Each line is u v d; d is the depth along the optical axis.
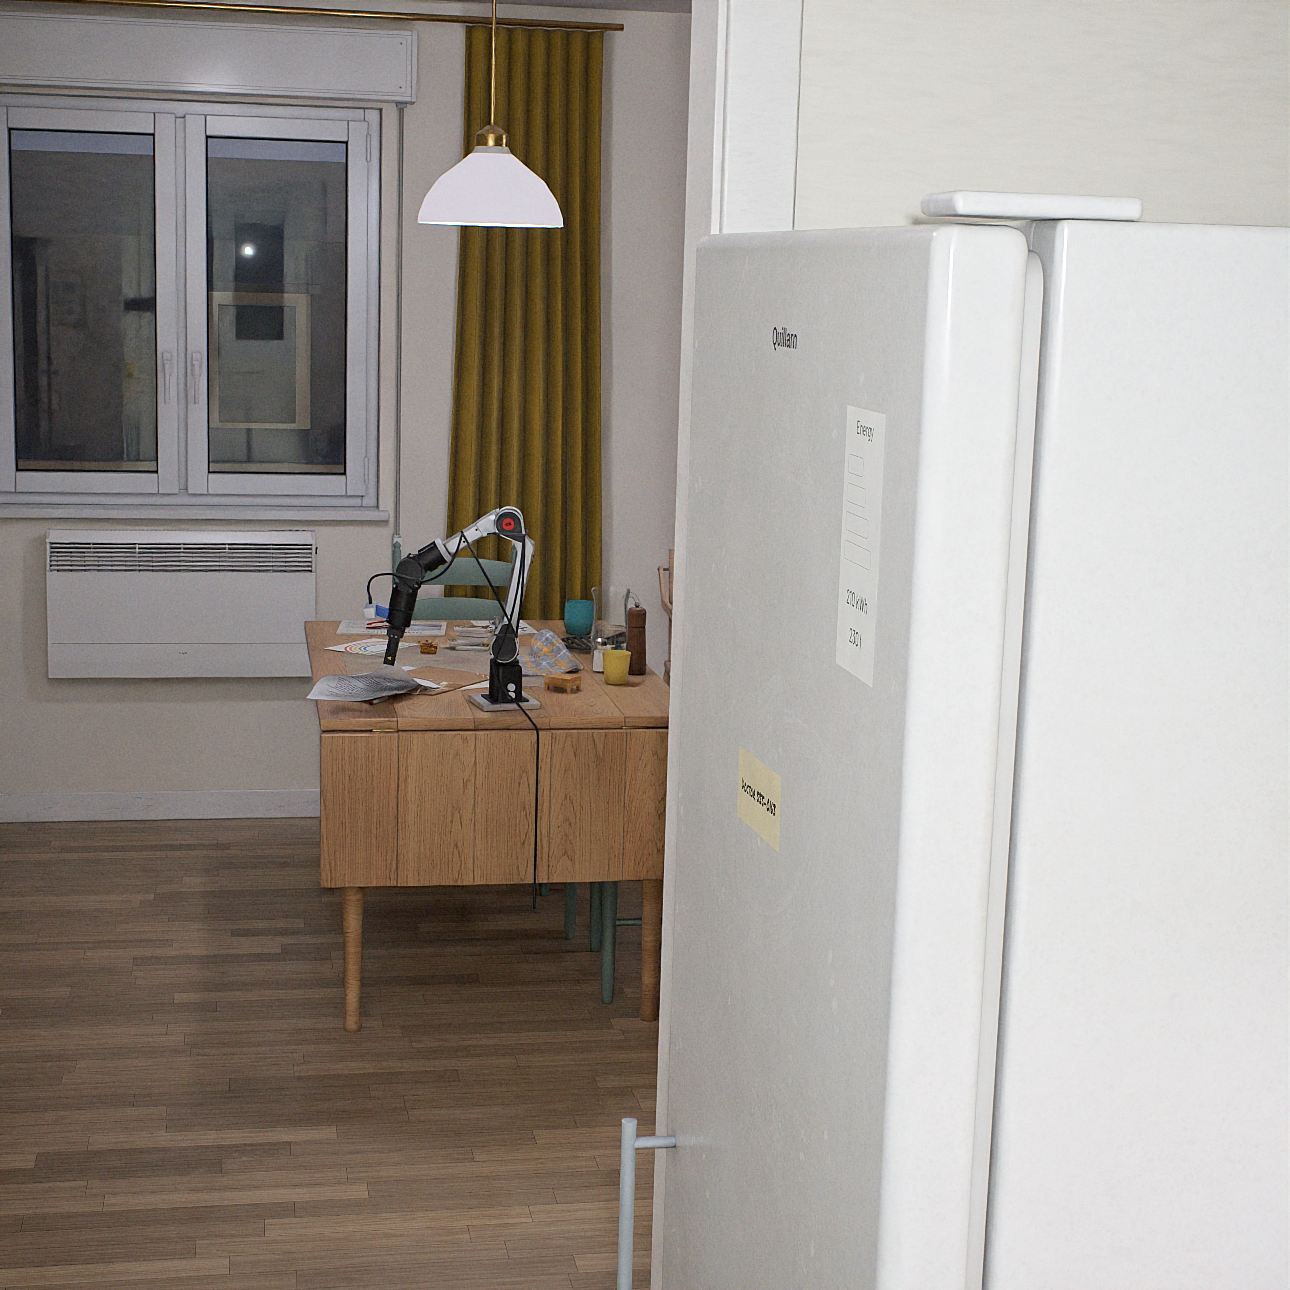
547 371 6.475
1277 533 1.120
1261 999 1.167
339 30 6.205
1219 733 1.134
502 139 5.068
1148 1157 1.172
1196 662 1.124
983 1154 1.166
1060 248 1.072
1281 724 1.140
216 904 5.792
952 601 1.093
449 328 6.544
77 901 5.782
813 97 1.663
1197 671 1.125
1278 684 1.135
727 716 1.522
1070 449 1.091
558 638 5.353
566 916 5.570
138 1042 4.764
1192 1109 1.171
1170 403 1.096
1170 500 1.105
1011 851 1.138
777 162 1.655
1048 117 1.700
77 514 6.400
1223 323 1.094
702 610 1.605
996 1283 1.170
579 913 5.810
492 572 6.346
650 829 4.816
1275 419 1.108
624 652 5.177
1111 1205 1.173
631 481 6.733
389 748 4.672
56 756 6.556
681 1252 1.690
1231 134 1.731
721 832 1.543
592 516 6.556
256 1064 4.655
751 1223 1.454
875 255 1.162
